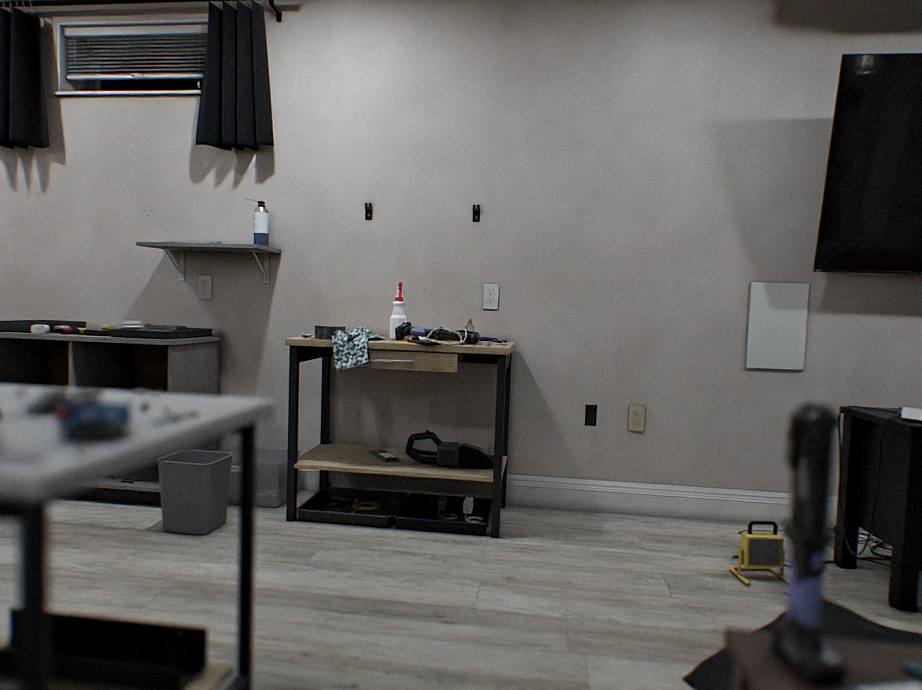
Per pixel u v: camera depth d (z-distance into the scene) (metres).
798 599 0.872
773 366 2.824
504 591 2.091
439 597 2.032
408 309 3.032
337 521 2.669
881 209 2.617
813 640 0.861
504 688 1.559
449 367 2.548
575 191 2.902
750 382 2.848
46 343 3.259
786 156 2.778
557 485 2.974
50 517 2.631
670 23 2.811
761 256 2.814
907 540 2.033
